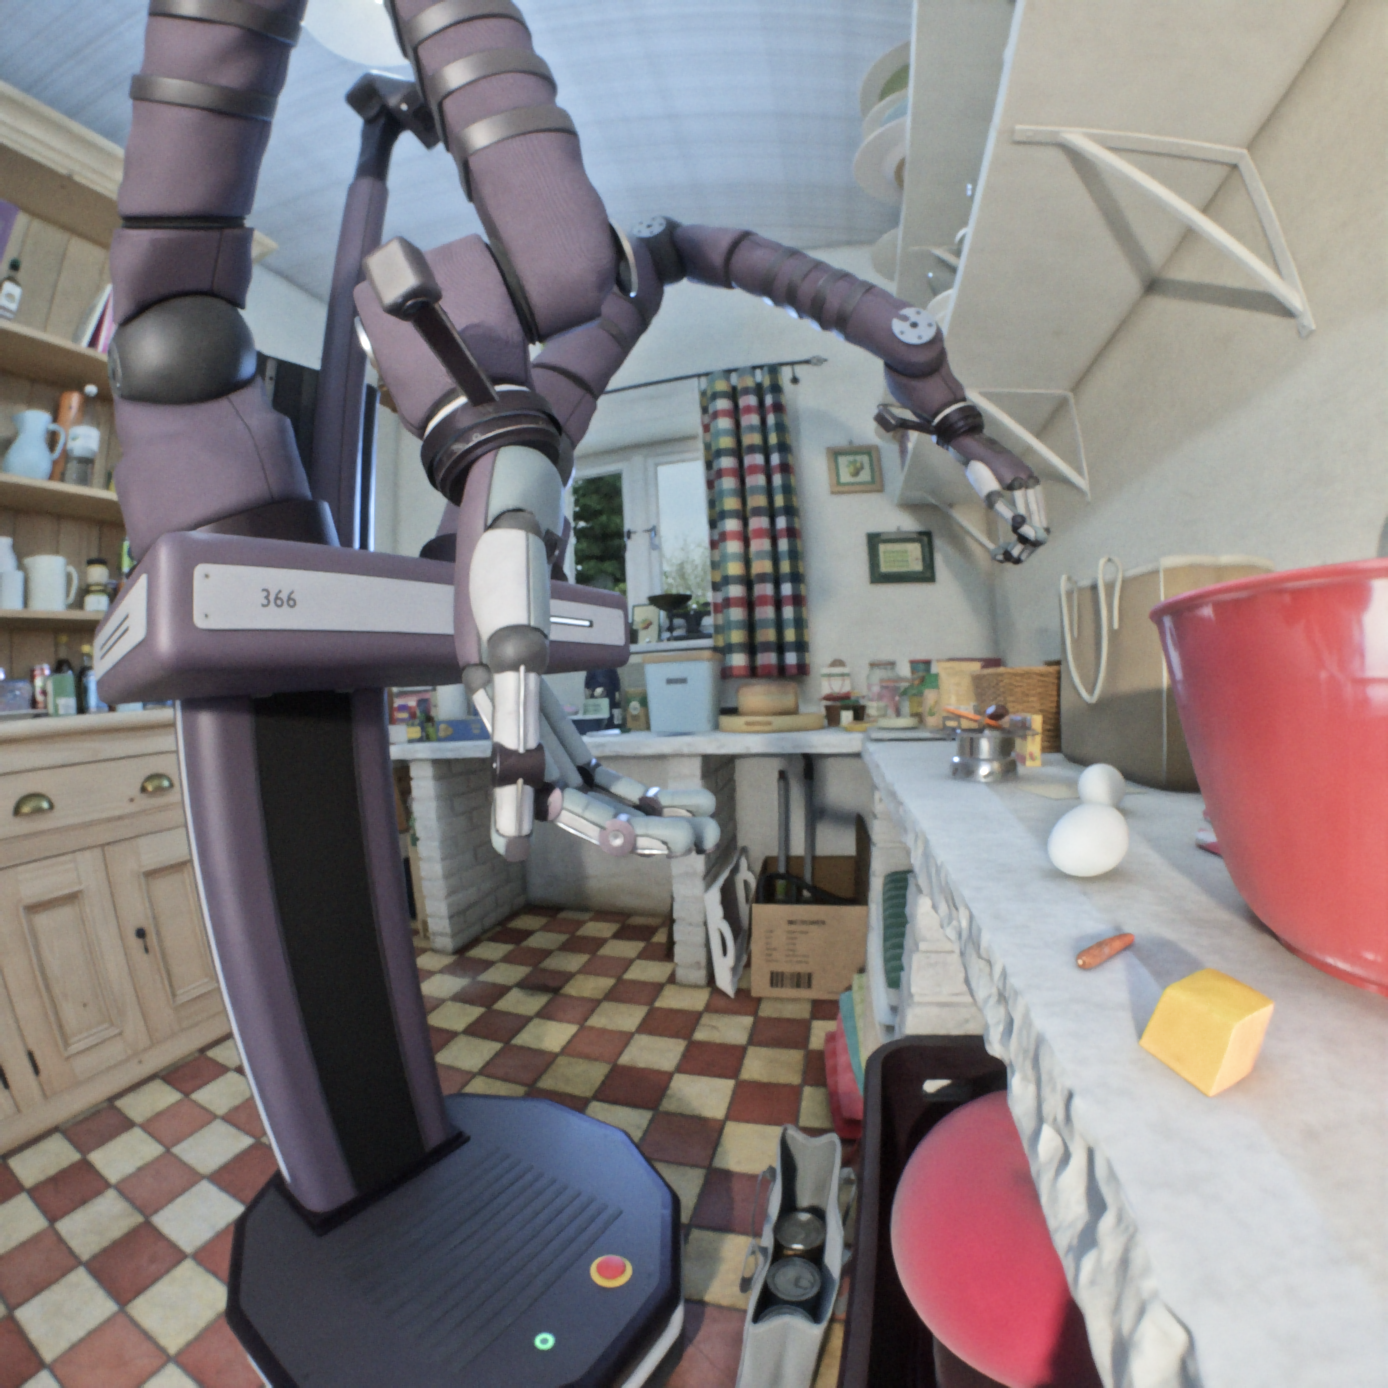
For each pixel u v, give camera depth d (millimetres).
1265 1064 109
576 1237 585
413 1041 709
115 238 200
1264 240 314
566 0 764
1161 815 415
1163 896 248
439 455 226
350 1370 369
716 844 240
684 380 2102
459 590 222
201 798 503
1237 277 383
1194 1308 55
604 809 224
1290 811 132
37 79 484
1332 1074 92
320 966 601
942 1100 616
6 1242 516
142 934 1165
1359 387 271
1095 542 1010
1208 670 162
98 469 1196
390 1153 660
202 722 496
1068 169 408
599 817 221
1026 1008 180
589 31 868
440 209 1532
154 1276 581
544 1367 403
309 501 349
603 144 1310
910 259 1061
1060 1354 226
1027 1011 178
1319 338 299
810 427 1983
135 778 1190
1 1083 751
